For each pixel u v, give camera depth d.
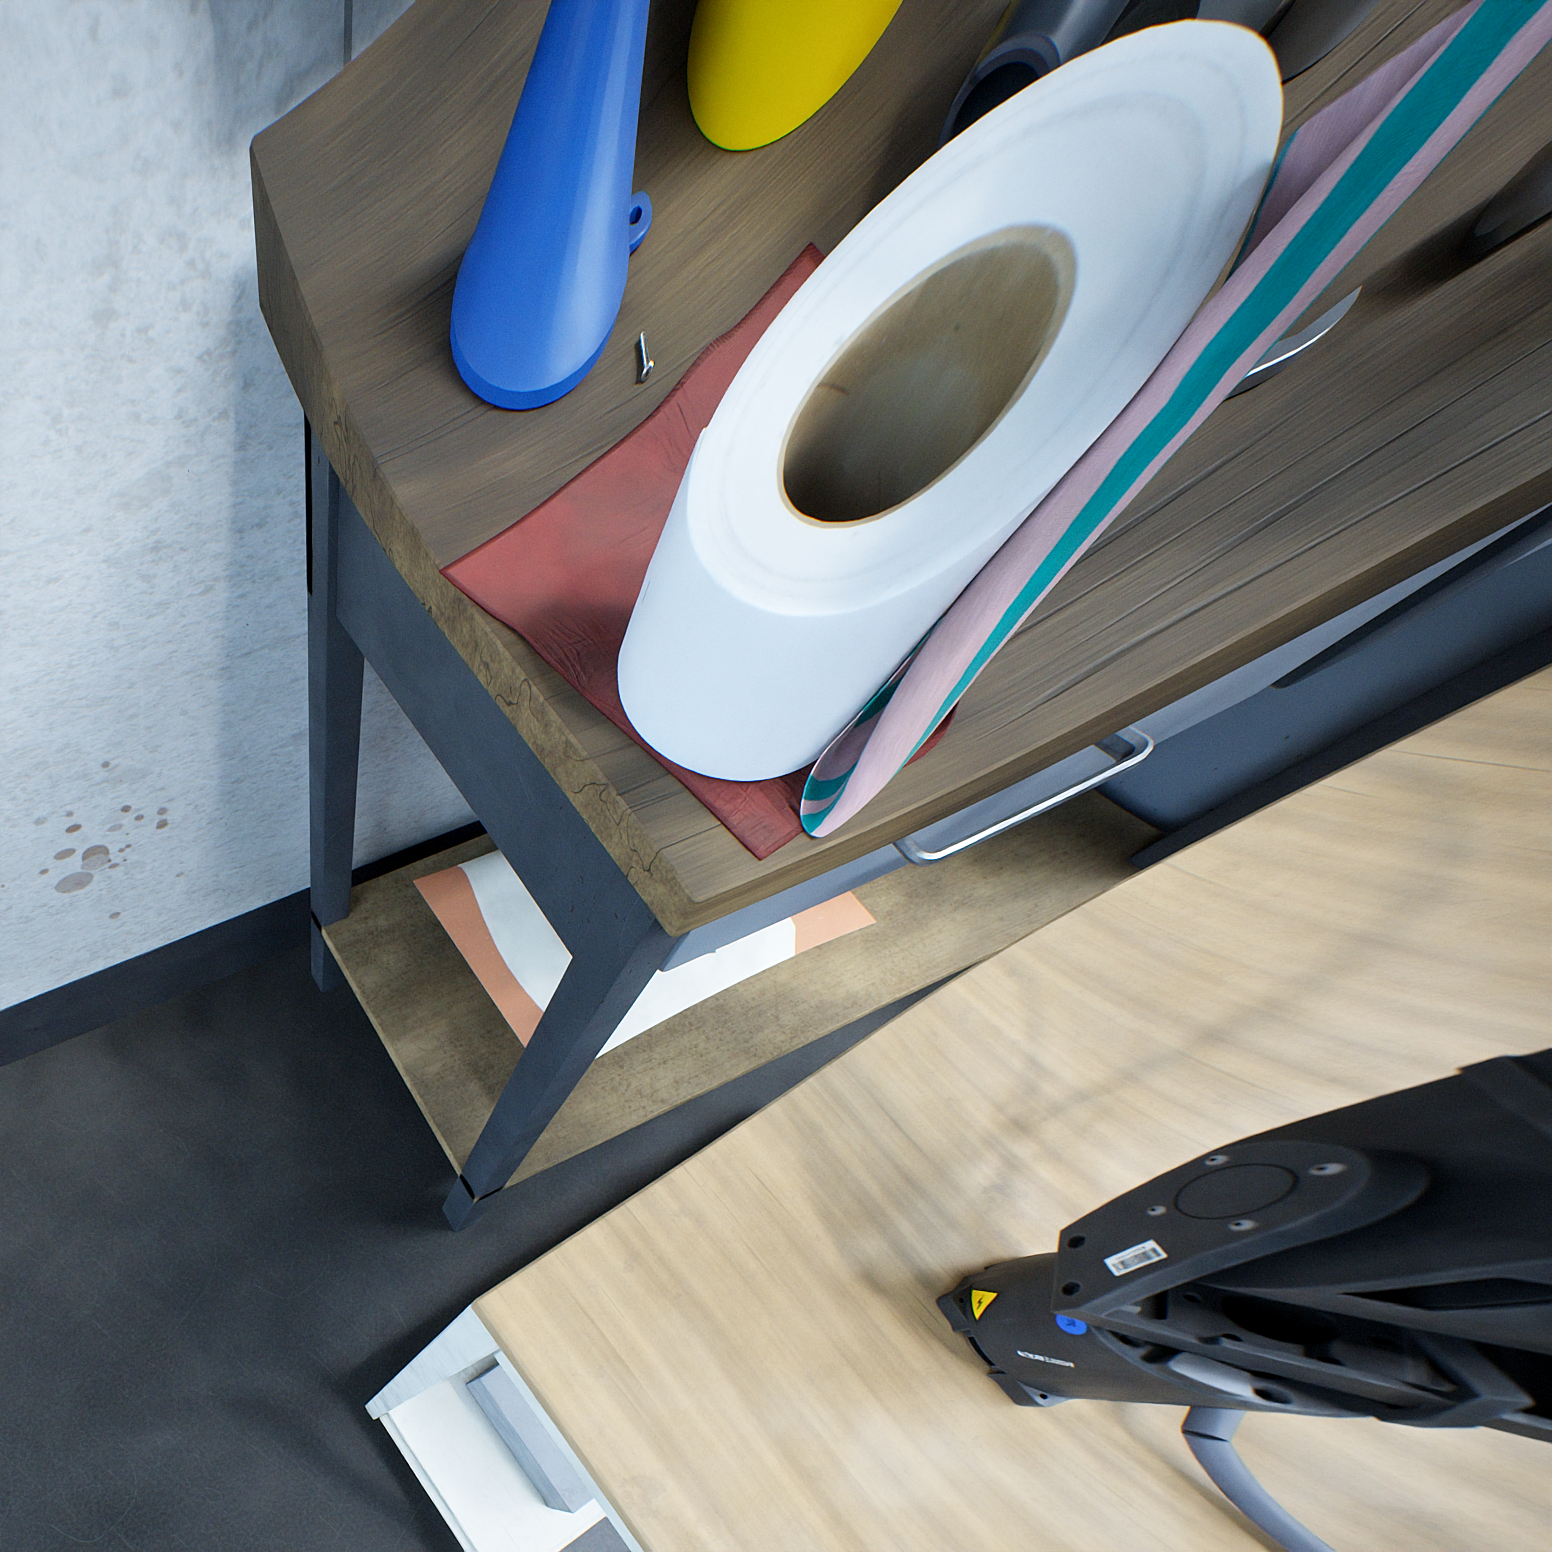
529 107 0.577
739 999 1.273
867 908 1.332
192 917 1.313
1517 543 0.715
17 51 0.624
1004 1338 0.350
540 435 0.603
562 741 0.531
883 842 0.537
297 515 0.826
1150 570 0.545
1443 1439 0.368
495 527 0.581
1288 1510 0.358
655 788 0.509
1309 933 0.438
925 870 1.356
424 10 0.669
